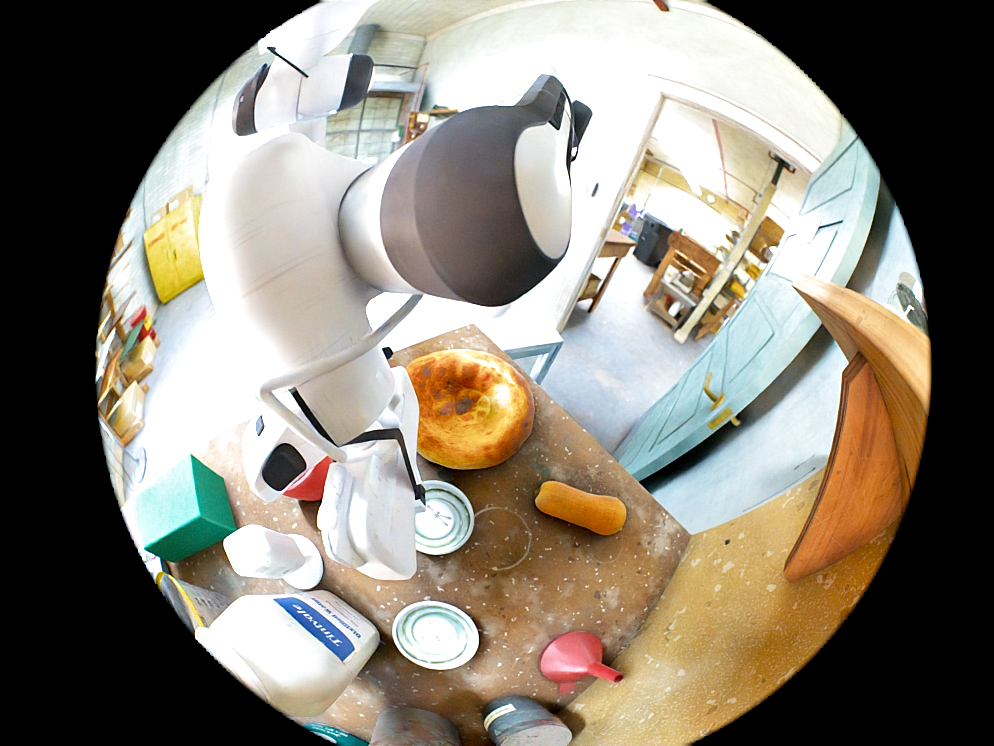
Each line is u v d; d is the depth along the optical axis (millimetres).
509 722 72
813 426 233
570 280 1772
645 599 247
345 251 116
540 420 434
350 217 100
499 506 319
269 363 88
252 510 187
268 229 63
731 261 1980
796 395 340
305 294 89
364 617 162
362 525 111
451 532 271
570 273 1747
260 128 97
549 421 438
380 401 142
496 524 300
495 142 64
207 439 708
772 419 397
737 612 108
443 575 237
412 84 1413
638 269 4532
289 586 147
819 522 65
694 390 884
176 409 631
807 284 106
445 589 224
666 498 647
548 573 266
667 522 347
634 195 7829
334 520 100
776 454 308
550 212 87
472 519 277
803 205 445
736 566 176
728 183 3855
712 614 137
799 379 355
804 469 203
